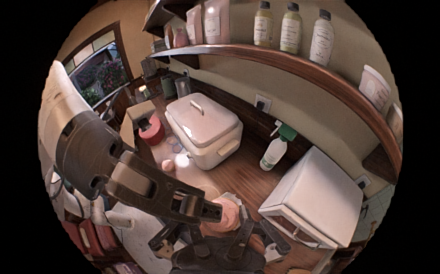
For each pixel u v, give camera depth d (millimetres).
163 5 236
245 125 666
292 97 355
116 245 332
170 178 54
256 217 341
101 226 386
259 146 572
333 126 260
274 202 256
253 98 519
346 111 193
